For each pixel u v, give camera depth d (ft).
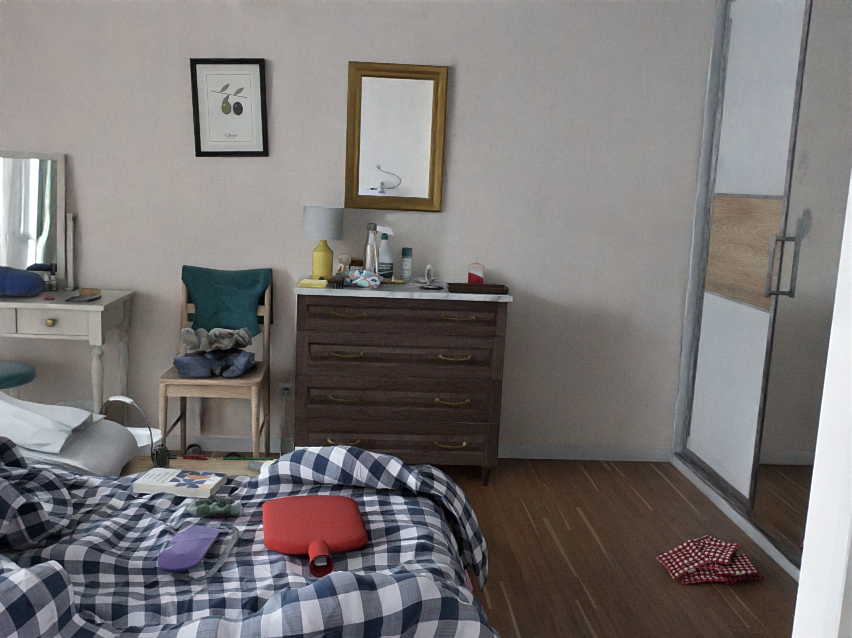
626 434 13.259
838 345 3.136
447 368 11.414
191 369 11.152
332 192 12.354
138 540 5.357
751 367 11.006
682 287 12.916
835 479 3.125
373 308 11.241
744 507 11.038
